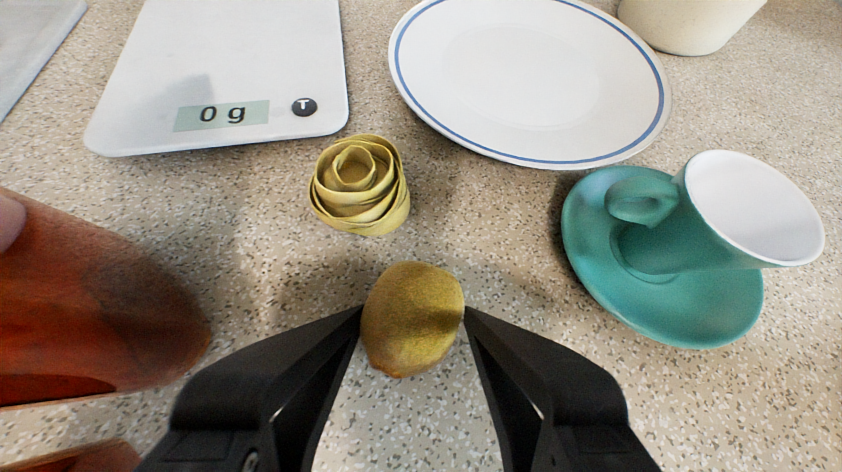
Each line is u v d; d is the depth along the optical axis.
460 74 0.239
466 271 0.167
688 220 0.118
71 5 0.250
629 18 0.288
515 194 0.194
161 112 0.184
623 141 0.202
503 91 0.232
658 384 0.146
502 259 0.172
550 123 0.219
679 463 0.131
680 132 0.234
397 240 0.173
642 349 0.153
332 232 0.173
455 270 0.167
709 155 0.130
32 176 0.177
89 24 0.248
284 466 0.080
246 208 0.176
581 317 0.159
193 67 0.206
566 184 0.201
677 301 0.158
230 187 0.182
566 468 0.057
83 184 0.177
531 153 0.192
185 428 0.058
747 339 0.159
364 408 0.133
